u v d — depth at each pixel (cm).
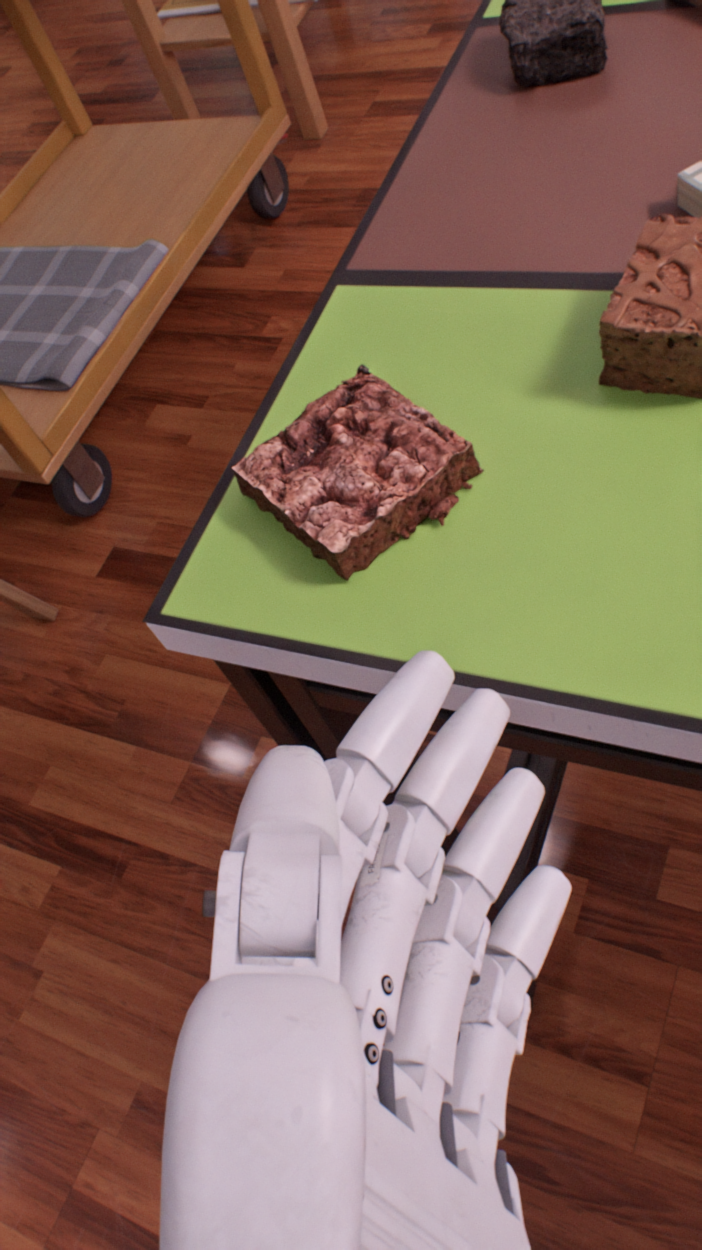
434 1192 15.1
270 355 181.6
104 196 194.5
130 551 163.3
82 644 154.8
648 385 41.5
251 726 137.1
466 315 47.9
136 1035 117.2
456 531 40.6
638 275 40.9
